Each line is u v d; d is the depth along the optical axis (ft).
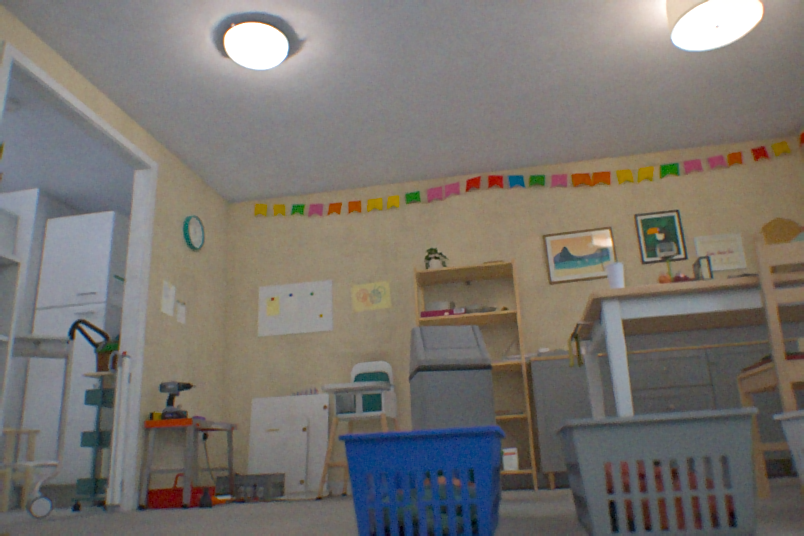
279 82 11.863
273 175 15.608
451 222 15.782
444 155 15.015
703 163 15.026
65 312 14.843
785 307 8.307
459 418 9.340
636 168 15.298
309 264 16.168
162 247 13.509
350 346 15.348
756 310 8.398
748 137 14.773
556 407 12.658
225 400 15.542
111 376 12.628
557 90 12.550
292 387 15.322
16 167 14.518
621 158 15.441
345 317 15.583
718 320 8.927
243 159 14.731
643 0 10.117
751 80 12.458
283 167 15.221
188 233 14.452
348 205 16.381
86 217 15.506
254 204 16.969
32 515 10.011
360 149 14.540
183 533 6.750
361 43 10.877
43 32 10.153
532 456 12.755
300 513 9.122
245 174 15.481
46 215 15.797
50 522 9.077
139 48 10.690
